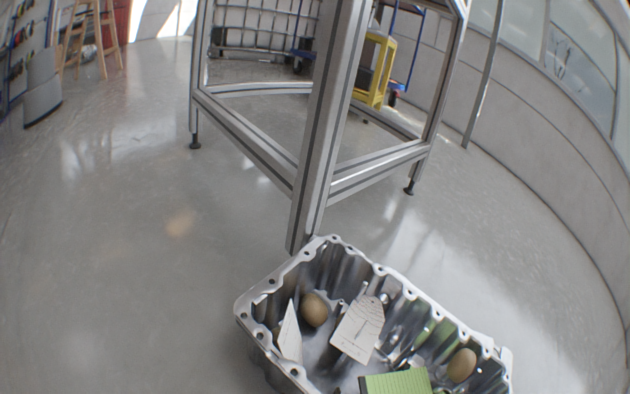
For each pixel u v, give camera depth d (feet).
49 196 1.254
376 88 4.053
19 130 1.764
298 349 1.024
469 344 0.943
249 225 1.773
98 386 0.609
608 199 2.536
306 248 1.196
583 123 3.203
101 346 0.771
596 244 3.171
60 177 1.484
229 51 9.357
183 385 0.845
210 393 0.865
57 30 4.058
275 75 6.230
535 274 2.067
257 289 0.956
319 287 1.435
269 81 2.756
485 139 6.550
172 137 2.525
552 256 2.575
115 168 1.854
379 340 1.247
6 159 1.105
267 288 0.972
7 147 1.264
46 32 2.724
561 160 4.332
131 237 1.367
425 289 1.646
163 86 4.084
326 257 1.326
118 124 2.547
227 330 1.141
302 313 1.195
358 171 1.419
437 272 1.810
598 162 2.860
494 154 6.410
